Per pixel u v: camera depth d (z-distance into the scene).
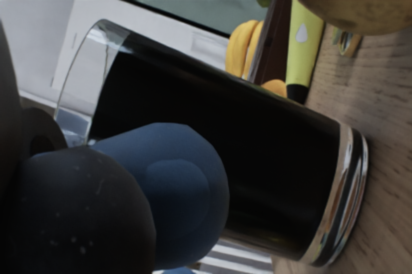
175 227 0.087
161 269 0.095
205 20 3.248
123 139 0.096
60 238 0.056
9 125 0.055
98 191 0.059
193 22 3.430
